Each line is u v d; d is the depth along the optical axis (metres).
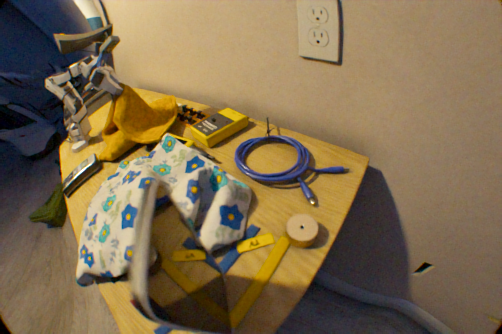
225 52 0.417
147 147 0.415
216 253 0.236
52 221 0.981
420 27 0.158
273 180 0.291
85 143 0.452
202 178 0.278
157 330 0.149
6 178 1.665
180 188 0.271
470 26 0.141
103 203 0.281
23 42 2.806
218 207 0.251
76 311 0.652
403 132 0.286
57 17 1.265
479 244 0.251
